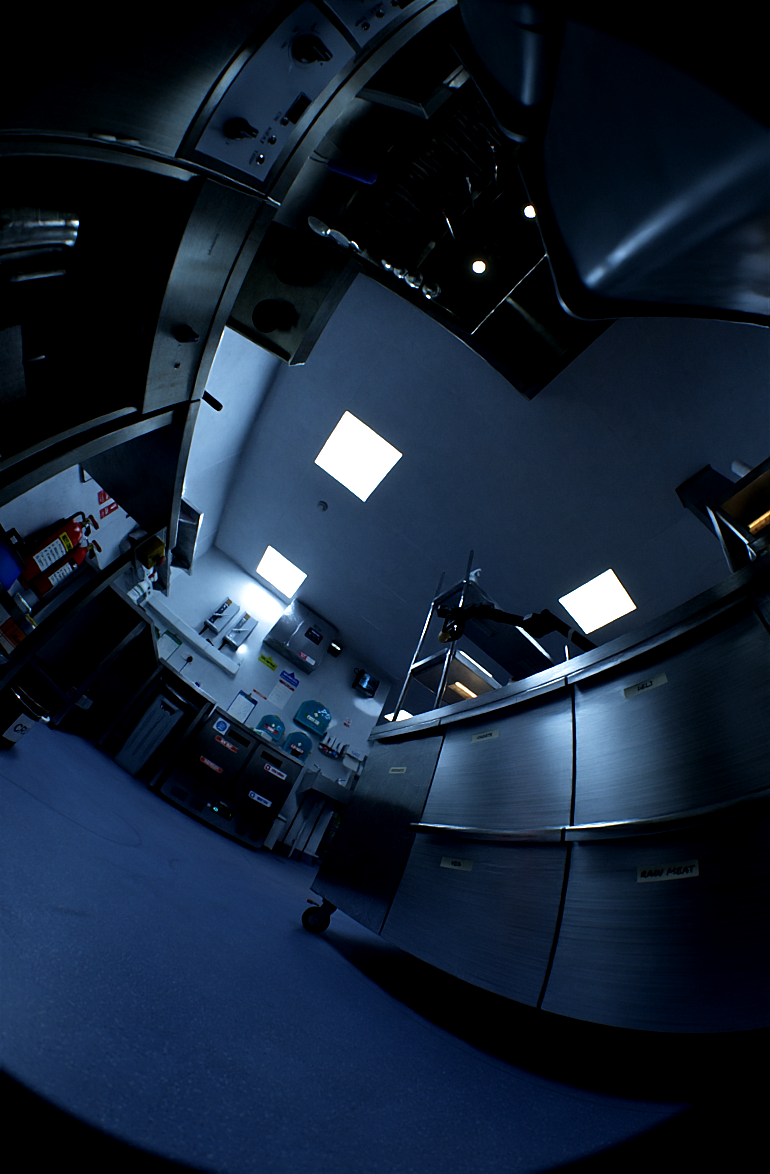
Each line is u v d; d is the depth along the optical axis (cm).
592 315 25.7
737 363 81.6
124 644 144.7
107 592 160.7
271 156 16.5
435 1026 23.6
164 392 45.7
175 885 52.2
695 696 36.6
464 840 57.6
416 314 149.6
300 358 88.7
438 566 273.4
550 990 18.7
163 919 33.1
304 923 66.6
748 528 74.1
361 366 184.1
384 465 230.3
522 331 126.6
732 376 88.4
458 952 34.3
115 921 23.2
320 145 48.6
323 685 361.6
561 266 22.9
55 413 31.7
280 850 232.8
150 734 184.8
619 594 219.7
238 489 296.1
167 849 76.3
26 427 27.4
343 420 216.2
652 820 28.3
